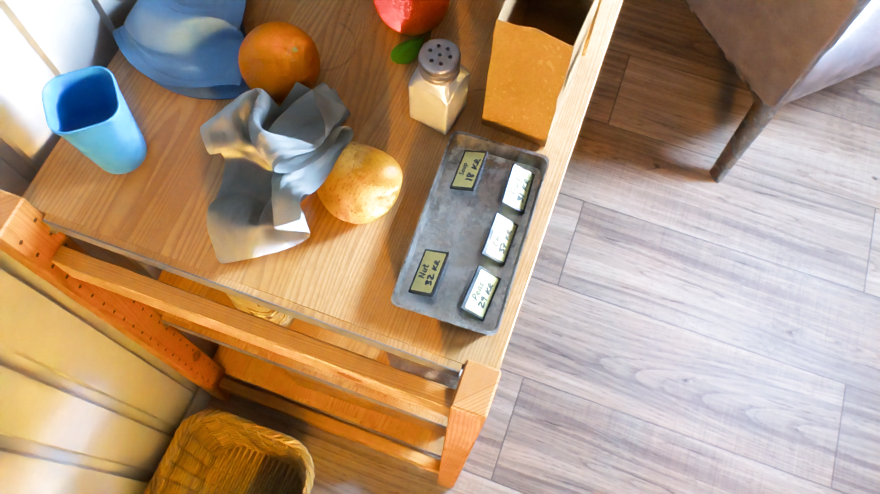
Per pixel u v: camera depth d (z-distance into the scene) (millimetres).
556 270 1544
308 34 795
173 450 1231
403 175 728
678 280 1538
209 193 718
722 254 1563
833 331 1499
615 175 1635
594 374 1458
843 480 1384
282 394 1326
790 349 1483
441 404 690
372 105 760
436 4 739
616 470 1386
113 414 1081
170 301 727
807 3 1163
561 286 1530
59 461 986
